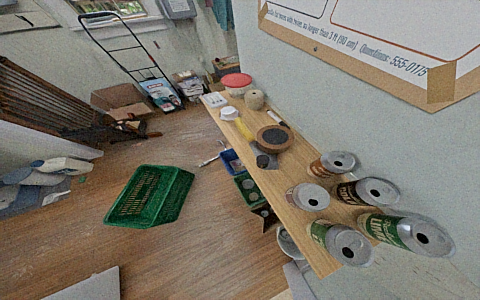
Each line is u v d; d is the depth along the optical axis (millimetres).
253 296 860
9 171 1210
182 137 1605
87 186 1298
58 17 1061
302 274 793
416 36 139
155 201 1189
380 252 418
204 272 933
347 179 359
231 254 983
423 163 200
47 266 972
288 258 963
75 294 699
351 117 260
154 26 1299
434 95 150
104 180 1328
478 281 222
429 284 315
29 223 1131
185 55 1626
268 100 517
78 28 1120
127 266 961
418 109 174
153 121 1768
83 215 1155
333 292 593
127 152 1505
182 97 2038
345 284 606
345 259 183
